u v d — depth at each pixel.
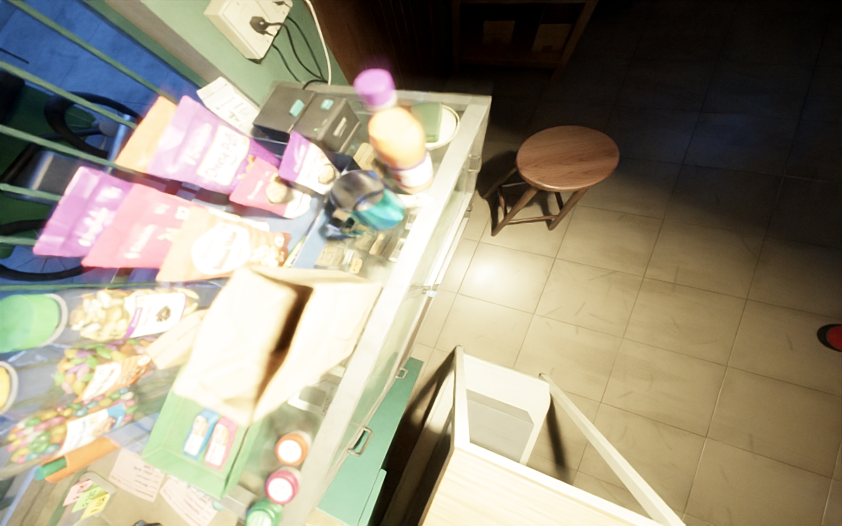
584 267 1.234
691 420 1.044
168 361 0.299
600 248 1.237
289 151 0.345
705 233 1.164
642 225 1.221
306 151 0.360
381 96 0.212
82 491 0.494
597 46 1.448
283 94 0.427
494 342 1.246
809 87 1.200
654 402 1.079
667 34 1.382
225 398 0.230
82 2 0.357
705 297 1.116
